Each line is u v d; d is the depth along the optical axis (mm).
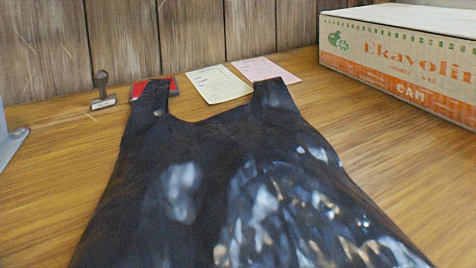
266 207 189
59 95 428
